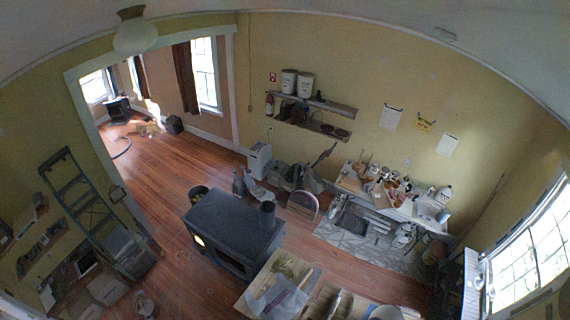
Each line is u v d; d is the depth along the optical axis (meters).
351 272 2.197
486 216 1.623
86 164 1.466
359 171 2.418
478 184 1.678
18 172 0.837
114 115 4.938
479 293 1.094
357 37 1.728
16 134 0.756
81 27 0.520
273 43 2.278
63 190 1.229
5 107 0.598
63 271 1.238
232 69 2.826
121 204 1.975
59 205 1.279
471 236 1.815
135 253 1.837
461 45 0.886
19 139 0.793
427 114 1.750
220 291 2.037
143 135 4.435
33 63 0.689
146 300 1.692
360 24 1.622
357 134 2.410
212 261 2.312
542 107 0.704
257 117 3.164
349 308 1.223
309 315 1.221
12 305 0.493
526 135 0.991
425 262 2.148
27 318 0.603
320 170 3.085
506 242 1.076
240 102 3.168
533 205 0.796
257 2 1.216
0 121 0.587
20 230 0.778
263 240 1.691
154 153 3.893
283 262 1.459
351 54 1.880
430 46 1.342
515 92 0.921
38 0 0.093
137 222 2.047
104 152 1.595
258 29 2.248
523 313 0.430
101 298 1.536
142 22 0.592
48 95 0.928
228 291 2.043
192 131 4.384
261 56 2.481
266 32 2.225
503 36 0.193
